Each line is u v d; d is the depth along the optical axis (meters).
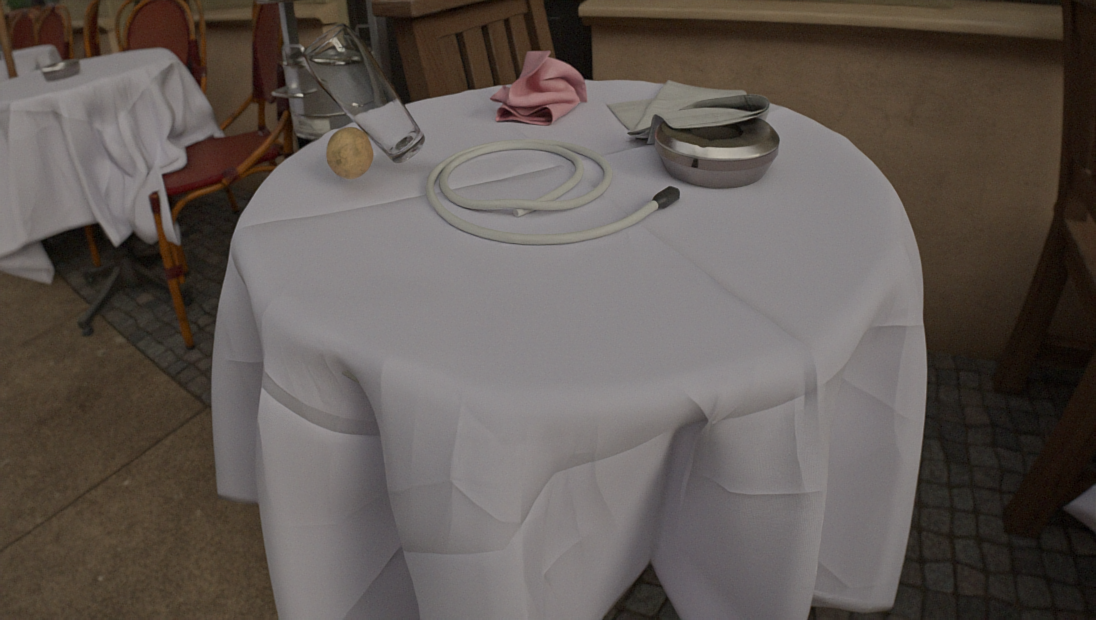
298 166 0.587
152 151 1.371
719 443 0.265
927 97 0.941
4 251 1.169
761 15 1.055
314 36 1.853
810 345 0.261
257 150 1.372
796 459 0.251
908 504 0.335
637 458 0.277
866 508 0.349
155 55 1.542
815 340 0.263
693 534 0.312
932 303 1.016
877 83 0.994
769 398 0.250
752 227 0.390
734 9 1.088
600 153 0.561
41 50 2.207
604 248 0.391
